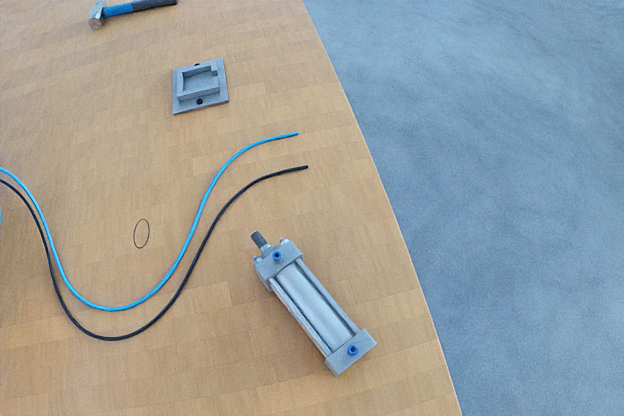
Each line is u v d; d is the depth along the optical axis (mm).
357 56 2059
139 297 537
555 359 1290
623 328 1330
